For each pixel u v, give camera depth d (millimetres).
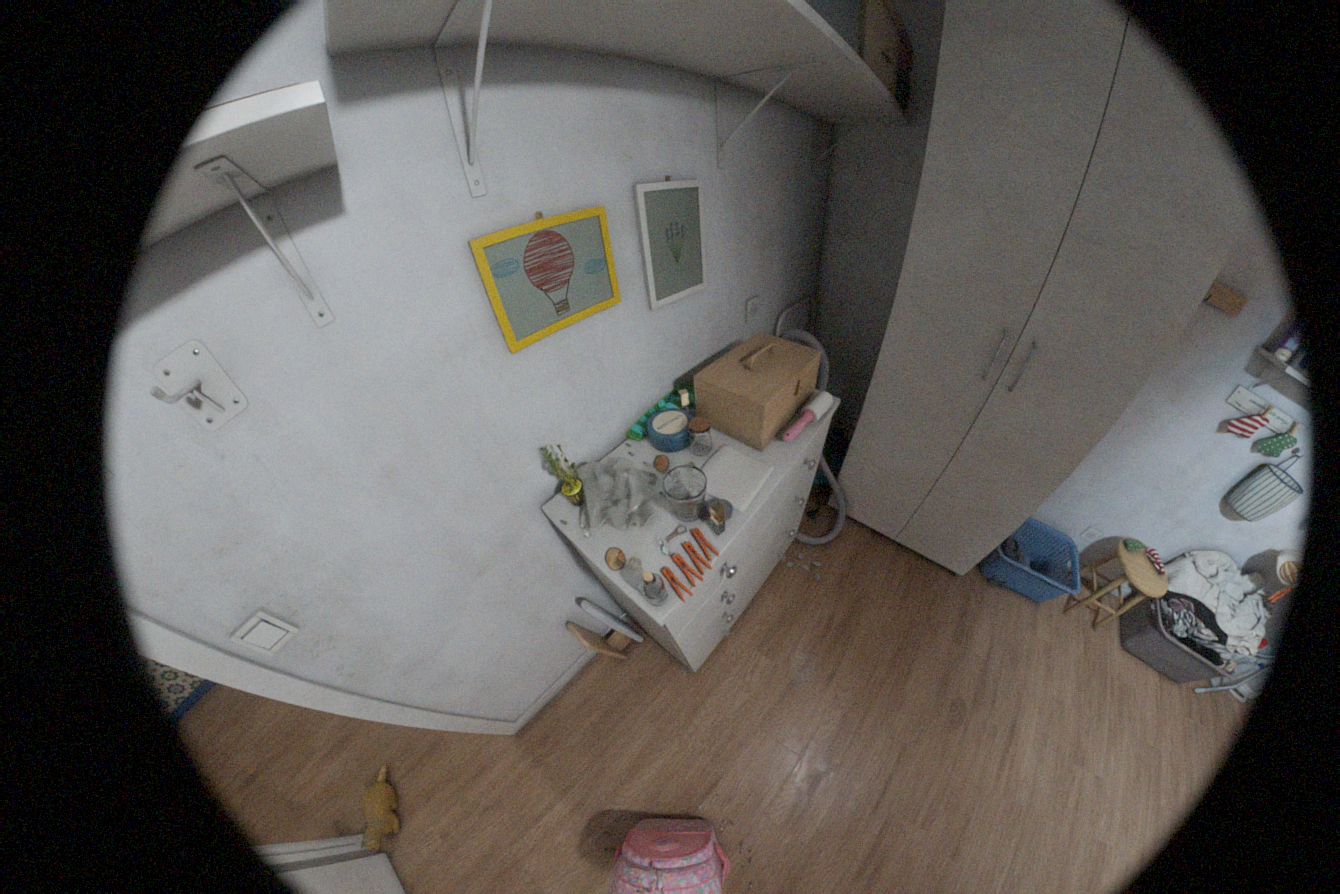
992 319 716
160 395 98
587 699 1080
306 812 492
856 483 1435
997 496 977
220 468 191
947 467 1073
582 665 1166
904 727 924
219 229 123
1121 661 831
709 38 326
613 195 519
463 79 242
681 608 605
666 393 925
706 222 739
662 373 874
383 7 103
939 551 1305
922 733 894
